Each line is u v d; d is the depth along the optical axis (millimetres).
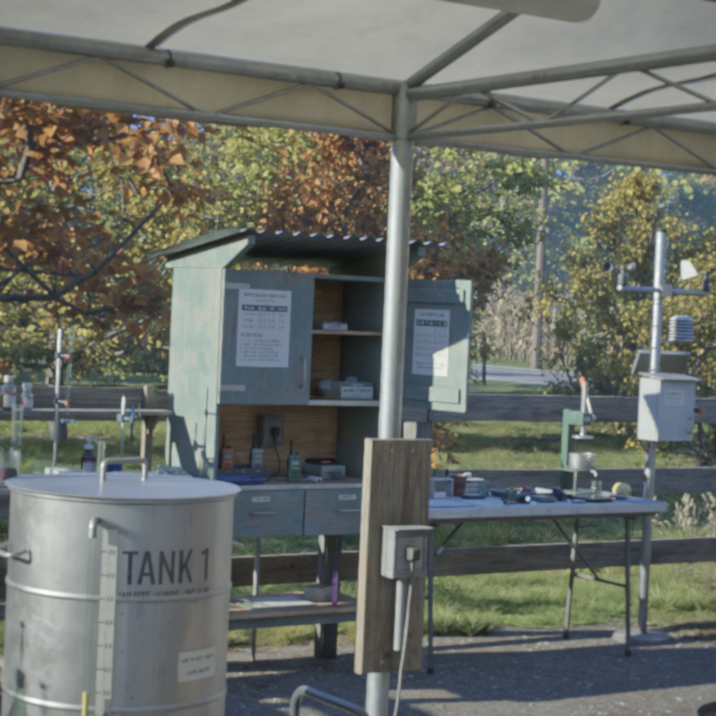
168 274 26288
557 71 4213
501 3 2667
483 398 8791
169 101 4436
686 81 4948
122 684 3492
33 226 11682
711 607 9885
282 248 7511
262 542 11314
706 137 5446
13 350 18035
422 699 7277
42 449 17749
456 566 8747
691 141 5417
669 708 7325
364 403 7652
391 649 4763
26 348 17826
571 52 4739
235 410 7780
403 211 4759
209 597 3596
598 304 23790
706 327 16935
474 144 4902
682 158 5405
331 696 4017
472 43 4512
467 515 7779
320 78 4608
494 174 21311
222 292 7233
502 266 15177
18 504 3587
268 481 7577
